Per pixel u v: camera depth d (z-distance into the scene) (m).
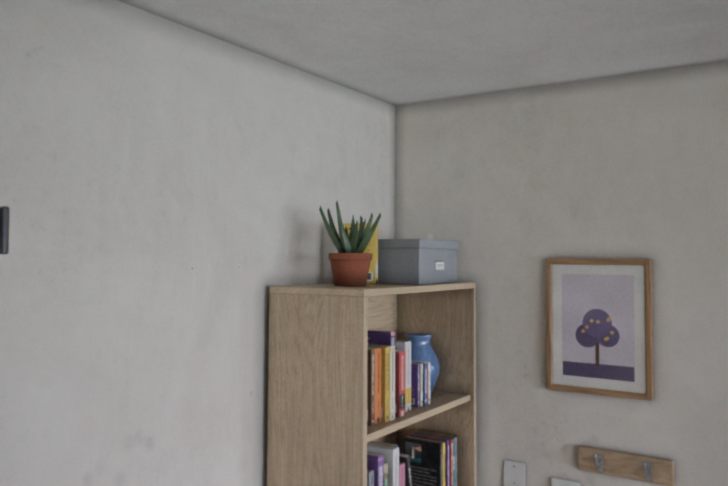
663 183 1.996
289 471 1.805
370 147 2.341
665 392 1.978
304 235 2.029
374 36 1.713
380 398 1.857
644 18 1.586
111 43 1.478
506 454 2.224
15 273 1.295
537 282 2.185
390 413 1.877
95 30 1.446
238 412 1.788
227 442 1.754
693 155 1.957
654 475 1.974
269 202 1.899
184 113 1.645
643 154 2.027
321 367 1.760
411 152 2.441
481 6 1.509
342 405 1.722
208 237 1.705
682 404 1.955
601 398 2.071
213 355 1.715
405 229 2.446
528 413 2.189
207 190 1.704
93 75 1.440
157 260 1.572
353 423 1.703
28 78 1.322
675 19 1.594
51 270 1.355
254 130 1.851
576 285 2.104
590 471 2.068
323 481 1.747
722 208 1.915
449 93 2.294
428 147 2.406
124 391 1.494
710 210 1.930
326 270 2.119
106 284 1.459
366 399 1.702
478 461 2.275
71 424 1.389
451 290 2.296
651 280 1.992
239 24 1.633
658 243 1.998
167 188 1.599
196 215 1.673
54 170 1.363
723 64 1.924
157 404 1.569
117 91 1.488
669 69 1.997
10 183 1.289
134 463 1.515
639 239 2.026
